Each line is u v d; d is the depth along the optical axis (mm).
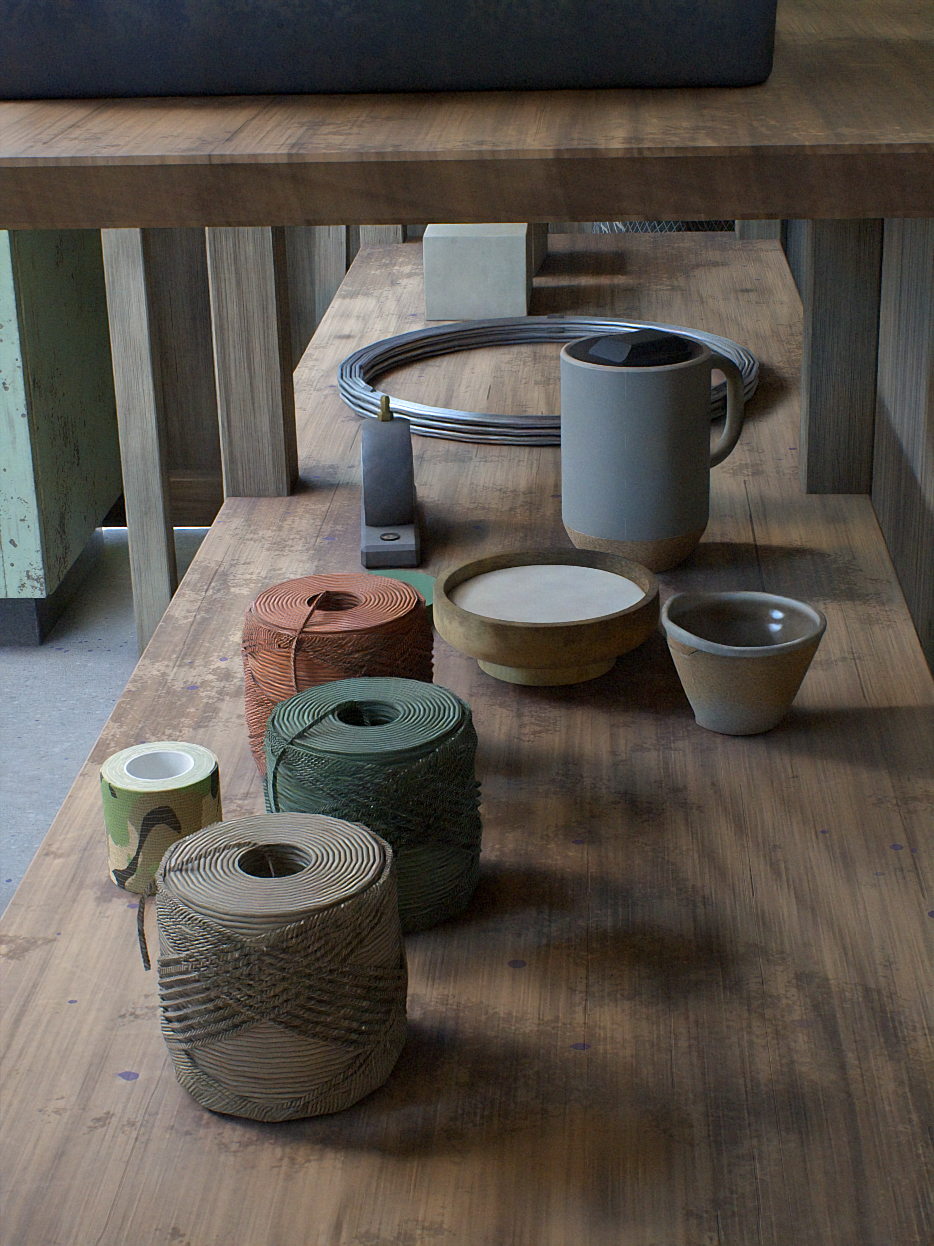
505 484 1445
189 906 745
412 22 608
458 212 526
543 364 1736
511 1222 708
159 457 2436
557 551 1191
